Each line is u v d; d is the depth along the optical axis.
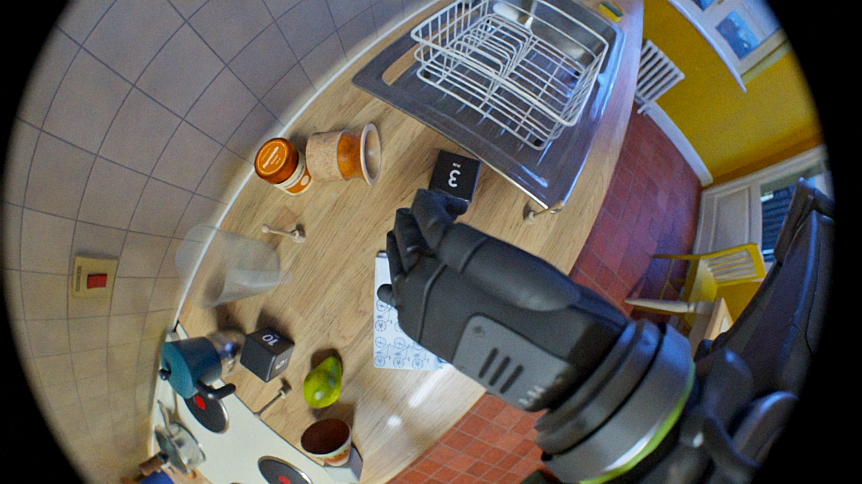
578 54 0.636
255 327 0.367
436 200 0.105
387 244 0.137
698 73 0.697
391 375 0.352
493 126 0.412
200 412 0.325
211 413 0.326
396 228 0.120
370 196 0.394
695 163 1.256
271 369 0.293
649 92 1.170
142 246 0.231
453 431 1.131
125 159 0.150
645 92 1.235
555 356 0.057
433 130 0.409
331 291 0.374
